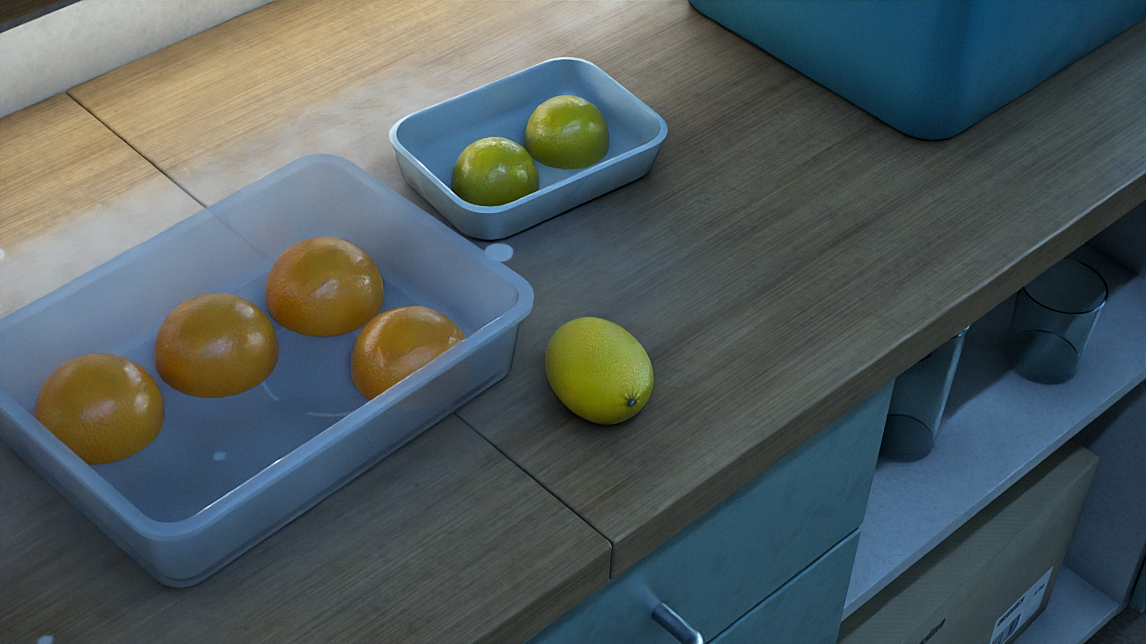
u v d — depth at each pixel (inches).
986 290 48.96
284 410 44.11
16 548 40.68
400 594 40.25
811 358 46.27
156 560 40.62
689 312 47.30
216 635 39.22
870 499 63.25
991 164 52.42
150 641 39.03
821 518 50.51
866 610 68.45
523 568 40.93
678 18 57.06
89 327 45.87
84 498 41.82
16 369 44.69
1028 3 51.86
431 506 42.13
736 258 48.93
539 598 40.49
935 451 65.05
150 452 42.93
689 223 49.89
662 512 42.48
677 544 45.05
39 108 52.23
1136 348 69.43
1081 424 66.84
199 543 41.02
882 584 61.08
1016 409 66.76
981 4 50.04
